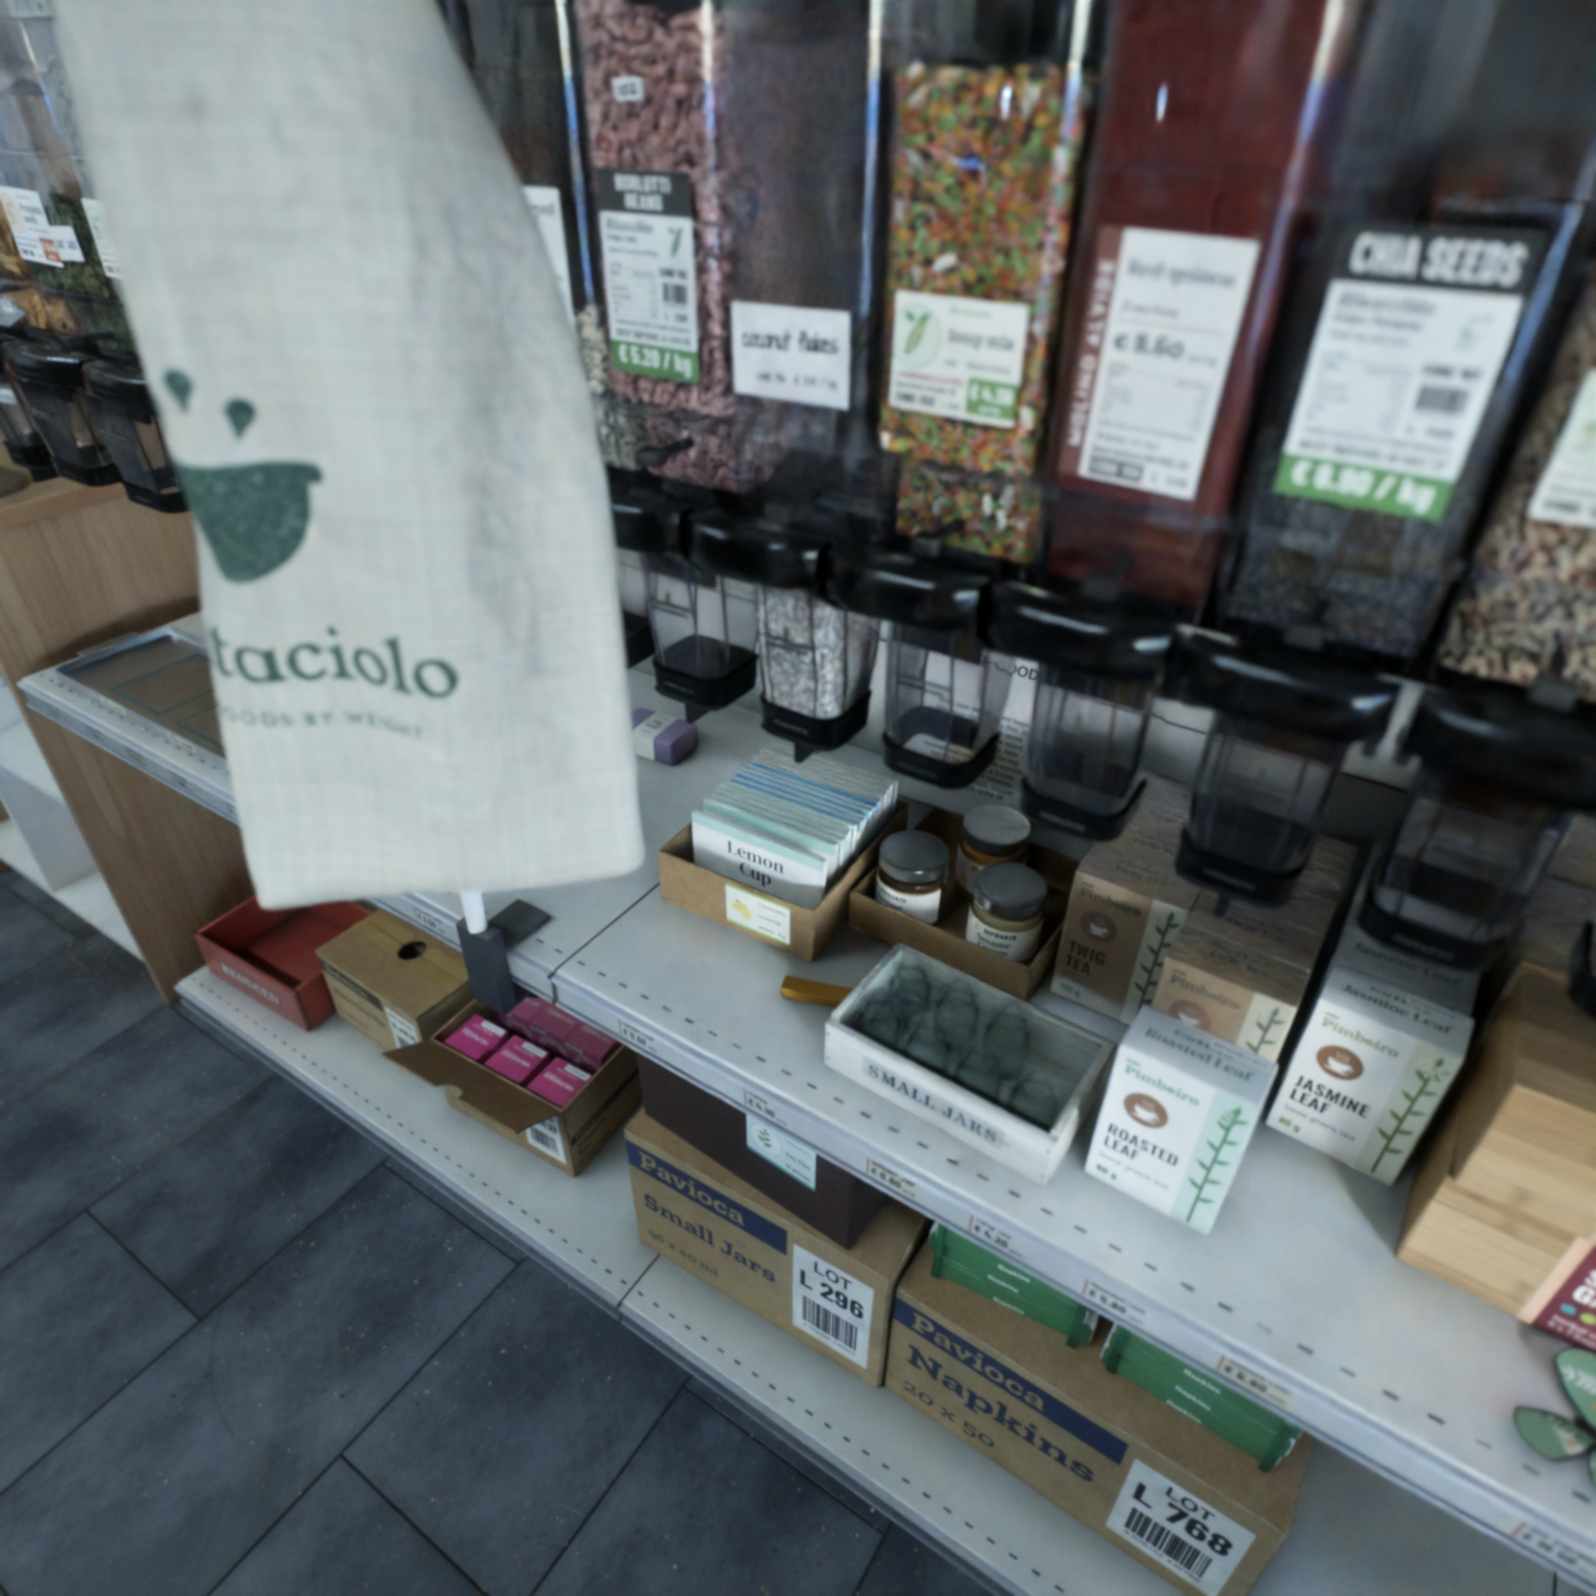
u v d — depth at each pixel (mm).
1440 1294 705
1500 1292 690
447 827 546
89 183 907
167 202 387
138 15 360
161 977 1844
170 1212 1541
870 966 961
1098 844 882
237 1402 1322
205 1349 1376
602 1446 1281
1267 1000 738
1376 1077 737
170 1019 1853
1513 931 755
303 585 486
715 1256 1270
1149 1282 712
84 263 972
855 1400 1212
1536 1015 653
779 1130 856
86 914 1920
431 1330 1398
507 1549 1192
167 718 1316
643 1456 1272
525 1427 1299
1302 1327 687
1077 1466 1055
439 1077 1370
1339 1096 763
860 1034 827
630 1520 1216
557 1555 1187
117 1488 1242
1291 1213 755
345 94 387
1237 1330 685
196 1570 1174
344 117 389
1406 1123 740
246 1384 1340
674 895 1023
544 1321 1408
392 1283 1452
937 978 896
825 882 964
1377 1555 1087
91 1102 1704
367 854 567
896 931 969
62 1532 1204
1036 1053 867
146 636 1482
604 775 574
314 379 430
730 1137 1141
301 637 500
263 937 1841
